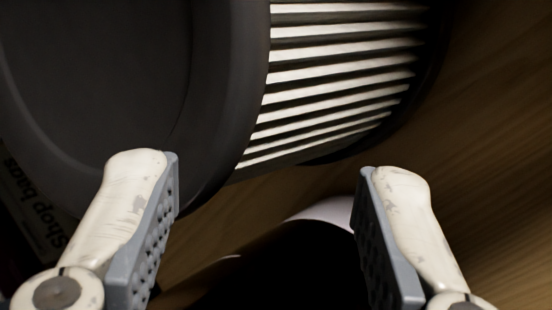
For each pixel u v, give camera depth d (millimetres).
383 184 100
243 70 118
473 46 239
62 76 164
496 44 233
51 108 171
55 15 159
